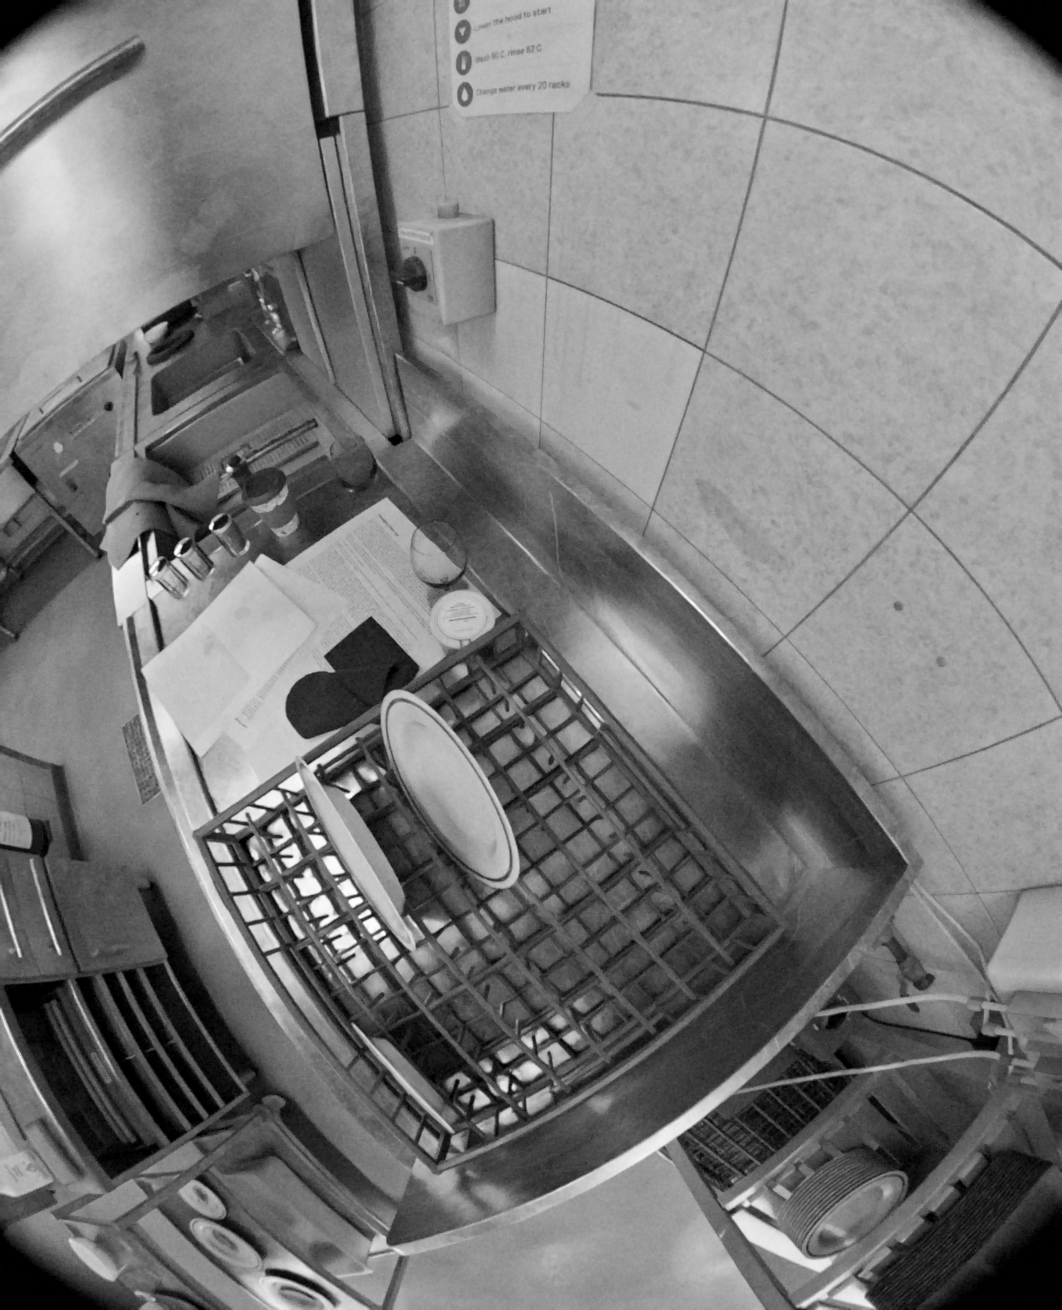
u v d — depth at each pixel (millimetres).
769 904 385
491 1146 265
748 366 266
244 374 1007
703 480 381
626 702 592
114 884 911
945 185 67
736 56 77
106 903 823
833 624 338
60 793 1196
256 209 329
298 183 330
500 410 598
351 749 515
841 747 400
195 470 1056
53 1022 411
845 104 67
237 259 374
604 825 522
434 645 625
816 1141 330
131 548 710
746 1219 245
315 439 1066
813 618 356
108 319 307
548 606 655
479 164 287
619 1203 666
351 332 635
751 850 501
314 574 679
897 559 250
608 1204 667
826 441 252
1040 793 183
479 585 670
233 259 371
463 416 593
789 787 440
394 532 715
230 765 540
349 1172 708
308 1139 763
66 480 1363
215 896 453
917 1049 347
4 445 1168
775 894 472
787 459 290
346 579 674
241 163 257
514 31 121
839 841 398
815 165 116
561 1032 404
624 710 587
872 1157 238
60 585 1746
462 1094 352
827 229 145
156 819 1261
